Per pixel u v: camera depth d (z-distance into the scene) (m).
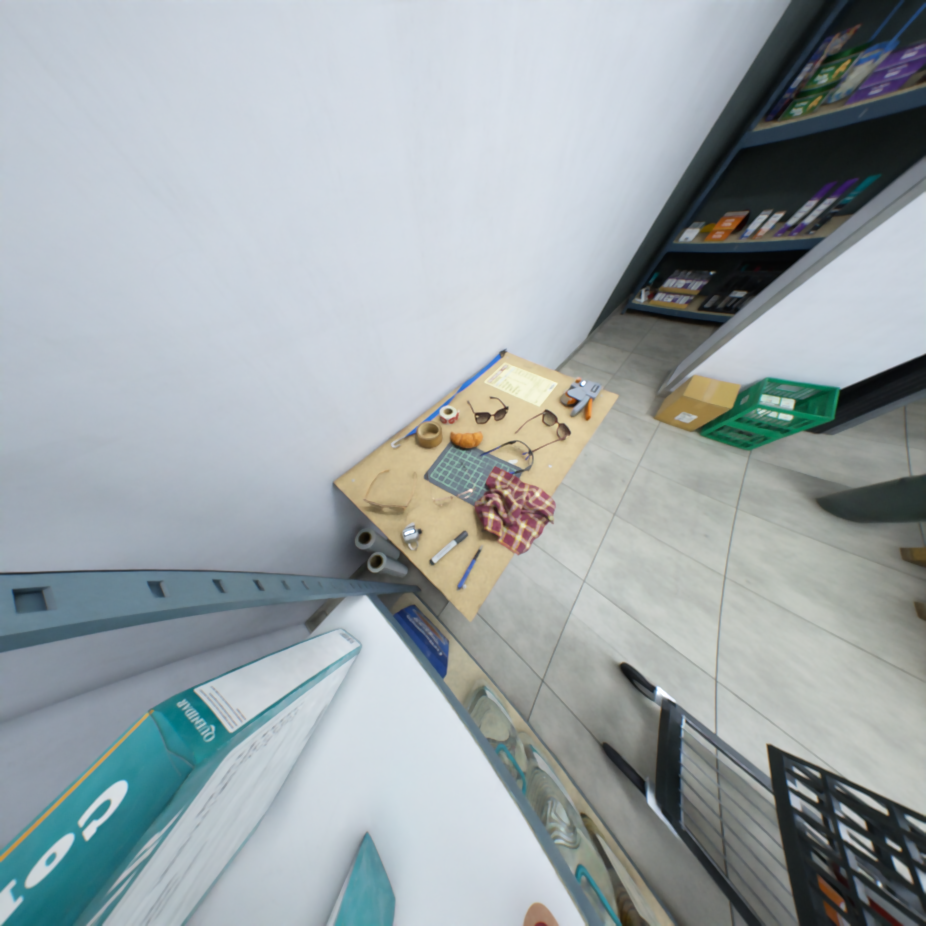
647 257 2.636
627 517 1.505
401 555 1.372
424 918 0.303
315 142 0.329
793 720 1.058
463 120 0.453
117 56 0.247
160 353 0.319
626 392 2.226
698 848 0.782
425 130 0.413
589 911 0.328
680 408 1.855
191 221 0.290
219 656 0.738
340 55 0.323
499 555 0.564
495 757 0.377
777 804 0.615
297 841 0.327
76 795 0.167
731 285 2.671
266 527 0.601
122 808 0.163
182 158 0.275
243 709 0.204
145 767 0.169
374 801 0.335
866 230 1.375
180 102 0.266
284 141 0.312
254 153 0.300
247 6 0.276
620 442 1.870
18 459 0.308
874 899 0.550
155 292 0.295
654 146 1.159
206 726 0.184
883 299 1.453
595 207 1.026
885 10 2.114
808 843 0.585
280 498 0.580
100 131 0.251
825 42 2.069
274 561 0.702
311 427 0.530
